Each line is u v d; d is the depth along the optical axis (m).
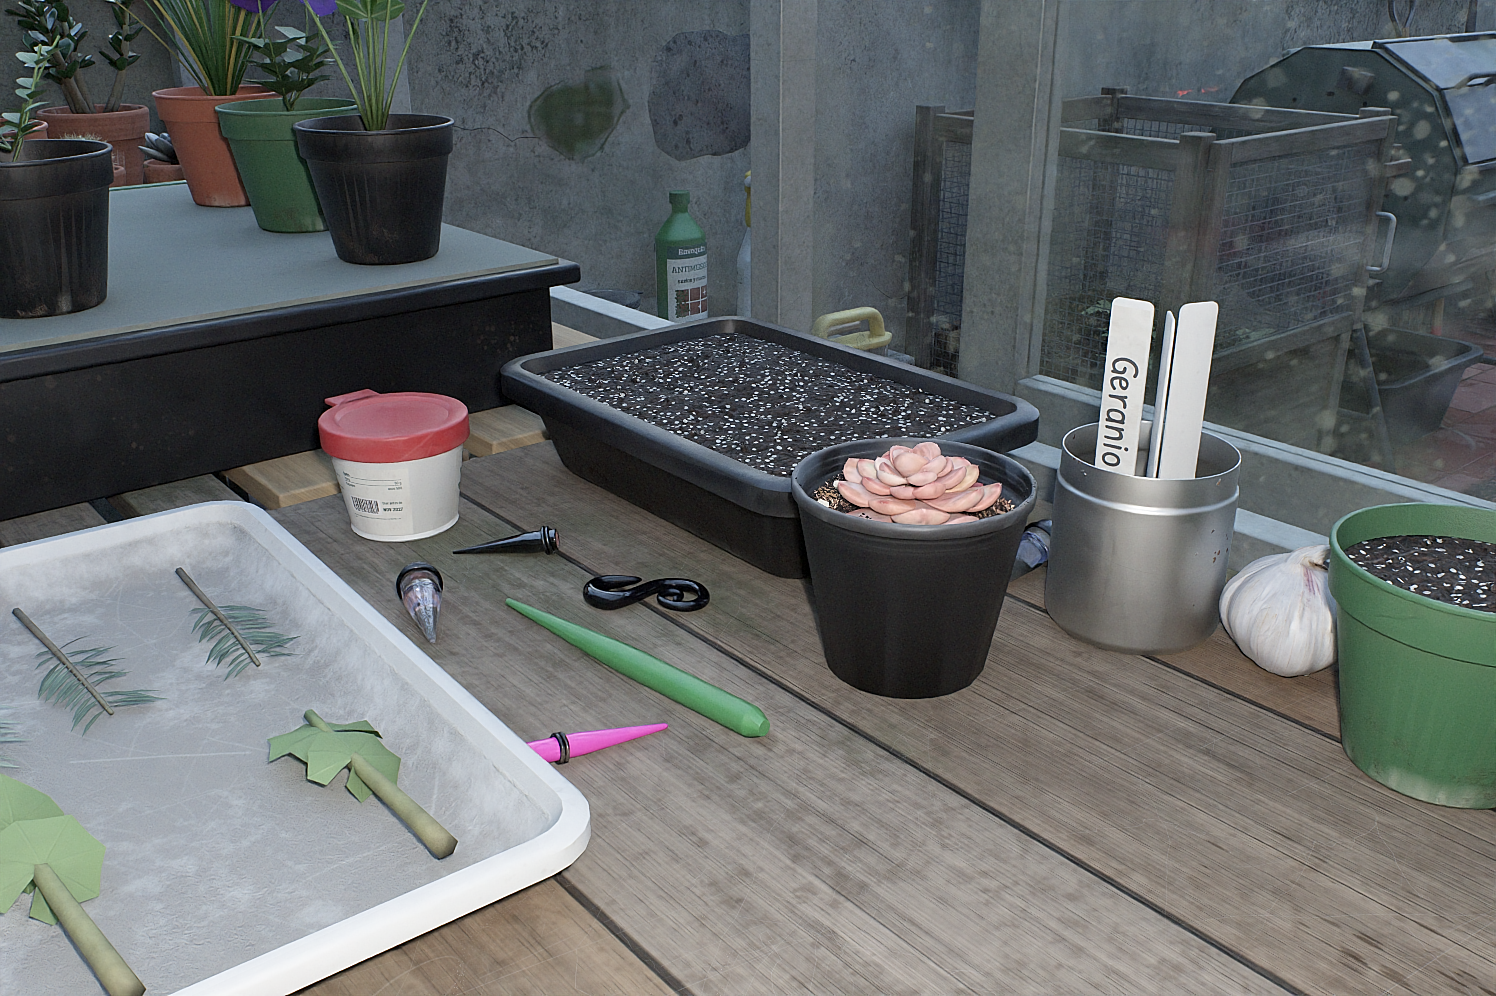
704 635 0.534
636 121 2.097
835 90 2.339
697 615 0.550
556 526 0.636
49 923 0.370
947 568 0.456
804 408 0.633
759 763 0.449
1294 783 0.438
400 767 0.443
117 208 0.938
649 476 0.624
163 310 0.668
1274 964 0.359
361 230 0.752
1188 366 0.509
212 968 0.356
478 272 0.754
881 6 2.350
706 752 0.455
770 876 0.394
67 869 0.376
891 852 0.404
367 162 0.728
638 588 0.557
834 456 0.518
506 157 1.967
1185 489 0.489
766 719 0.459
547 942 0.368
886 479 0.476
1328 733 0.466
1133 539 0.498
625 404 0.642
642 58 2.068
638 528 0.633
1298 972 0.357
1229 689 0.494
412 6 1.808
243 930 0.370
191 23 0.906
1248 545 0.629
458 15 1.854
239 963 0.358
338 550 0.610
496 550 0.602
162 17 1.614
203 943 0.365
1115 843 0.409
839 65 2.329
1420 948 0.365
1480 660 0.389
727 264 2.303
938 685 0.485
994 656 0.518
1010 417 0.606
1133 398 0.516
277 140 0.816
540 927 0.373
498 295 0.756
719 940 0.368
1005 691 0.493
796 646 0.525
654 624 0.542
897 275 2.585
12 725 0.468
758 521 0.564
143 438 0.671
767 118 0.813
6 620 0.540
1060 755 0.453
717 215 2.255
